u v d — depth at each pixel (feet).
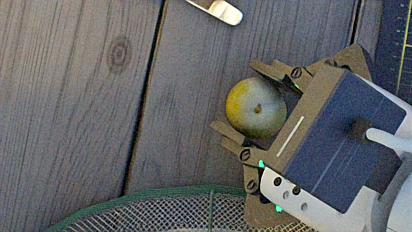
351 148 1.644
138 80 2.346
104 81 2.345
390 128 1.664
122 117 2.341
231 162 2.335
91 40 2.350
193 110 2.341
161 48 2.348
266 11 2.353
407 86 2.335
